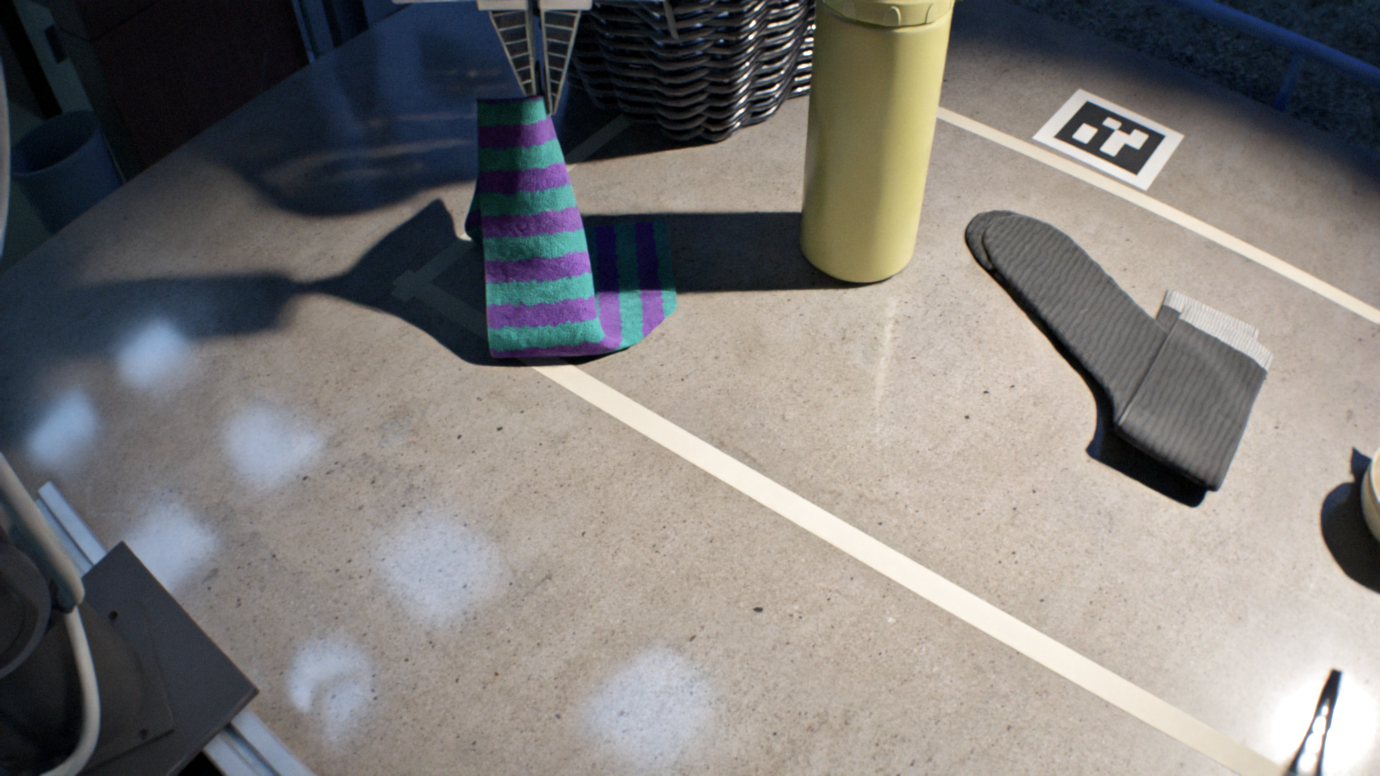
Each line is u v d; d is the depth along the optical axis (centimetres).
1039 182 68.5
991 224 64.4
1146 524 49.6
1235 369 55.5
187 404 56.5
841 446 53.6
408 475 52.9
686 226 65.7
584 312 55.9
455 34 84.3
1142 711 42.7
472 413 55.6
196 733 39.2
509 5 46.4
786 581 48.2
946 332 58.9
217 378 57.9
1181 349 55.7
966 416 54.7
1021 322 59.4
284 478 52.8
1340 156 71.7
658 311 59.9
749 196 67.7
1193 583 47.1
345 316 61.1
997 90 76.5
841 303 60.7
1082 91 76.6
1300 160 71.1
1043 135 72.4
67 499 51.9
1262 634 44.9
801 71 72.8
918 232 65.0
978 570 48.3
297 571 48.9
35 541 21.9
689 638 46.3
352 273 63.7
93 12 168.2
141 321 61.5
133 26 177.8
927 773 41.5
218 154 74.0
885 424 54.5
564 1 46.4
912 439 53.7
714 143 71.8
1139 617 46.0
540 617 47.2
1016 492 51.2
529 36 48.5
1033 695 43.7
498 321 56.8
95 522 50.8
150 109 190.9
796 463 52.9
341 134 74.6
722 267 63.0
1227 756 40.8
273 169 72.0
